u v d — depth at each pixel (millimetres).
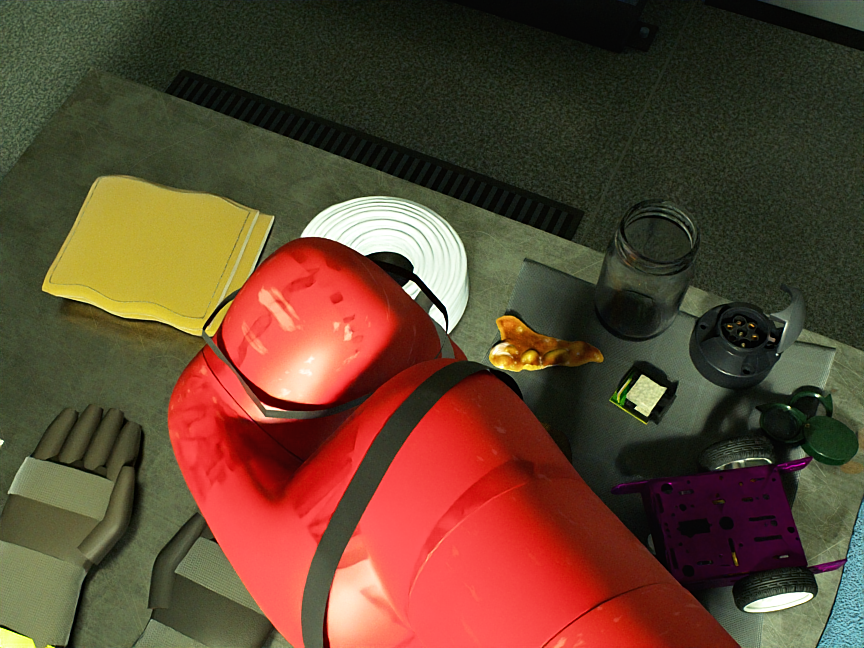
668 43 2274
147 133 1142
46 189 1119
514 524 316
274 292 419
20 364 1017
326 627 356
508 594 303
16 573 890
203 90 2344
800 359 929
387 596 349
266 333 416
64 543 899
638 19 2316
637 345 953
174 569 879
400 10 2406
